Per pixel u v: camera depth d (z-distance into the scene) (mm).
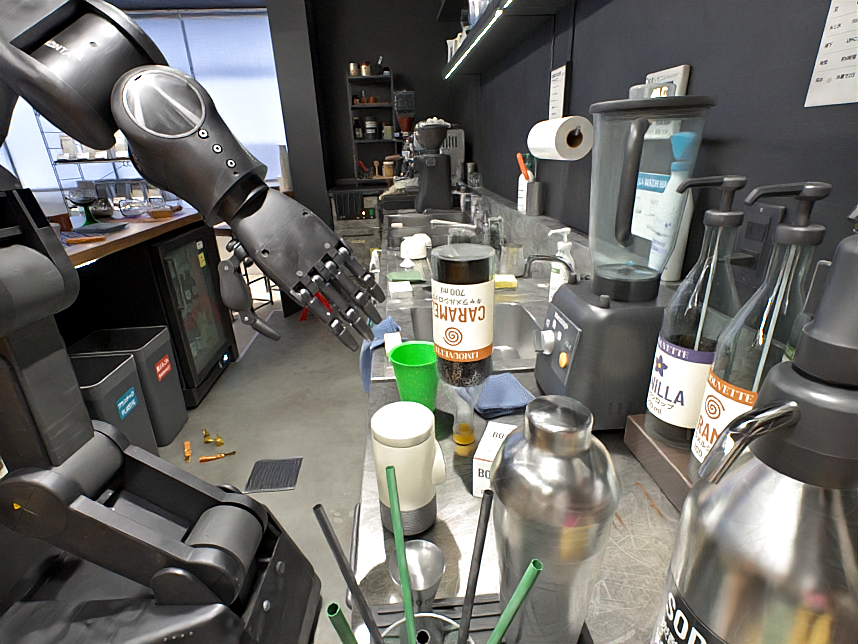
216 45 3931
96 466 932
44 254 818
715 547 244
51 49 345
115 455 983
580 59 1209
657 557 447
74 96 343
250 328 3352
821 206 555
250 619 967
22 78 336
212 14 3813
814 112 556
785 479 227
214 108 379
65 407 890
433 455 456
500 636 235
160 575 884
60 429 878
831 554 215
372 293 474
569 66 1261
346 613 1274
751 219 656
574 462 278
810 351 211
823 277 213
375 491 547
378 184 3848
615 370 598
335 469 1847
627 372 600
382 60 3604
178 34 3878
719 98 713
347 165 3885
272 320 3493
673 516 495
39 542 1298
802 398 210
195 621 886
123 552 897
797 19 571
